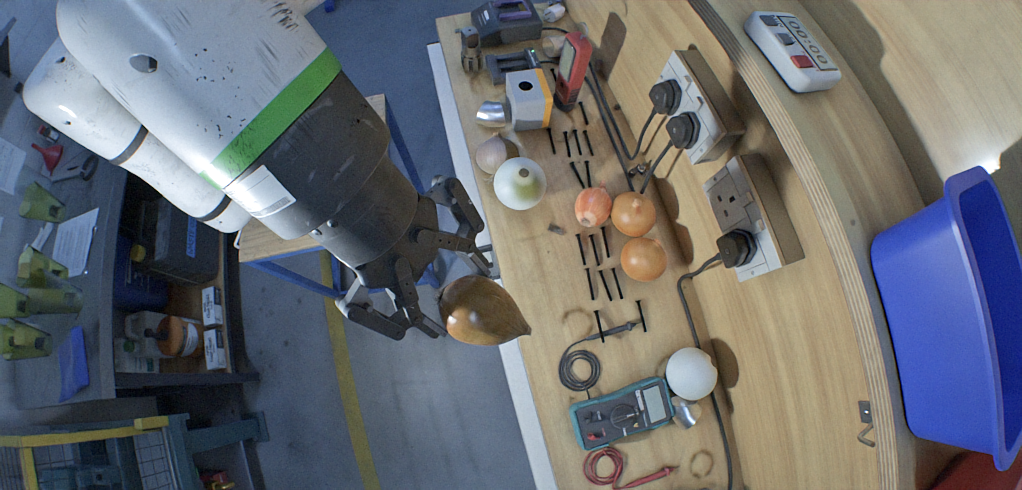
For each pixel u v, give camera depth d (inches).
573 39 21.05
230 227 23.89
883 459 5.58
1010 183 3.89
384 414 53.98
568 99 25.94
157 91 3.97
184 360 46.51
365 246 8.40
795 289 14.44
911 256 5.09
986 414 3.02
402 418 53.92
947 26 4.33
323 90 5.92
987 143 4.37
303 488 49.87
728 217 16.34
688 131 16.62
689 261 23.94
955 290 3.98
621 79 26.10
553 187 25.76
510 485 51.44
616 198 23.36
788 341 15.38
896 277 5.60
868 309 6.23
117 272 37.96
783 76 7.74
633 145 26.92
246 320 57.18
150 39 3.39
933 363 4.60
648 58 21.53
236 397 53.40
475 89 28.05
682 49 17.83
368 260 8.78
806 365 14.17
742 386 19.89
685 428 20.06
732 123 15.19
